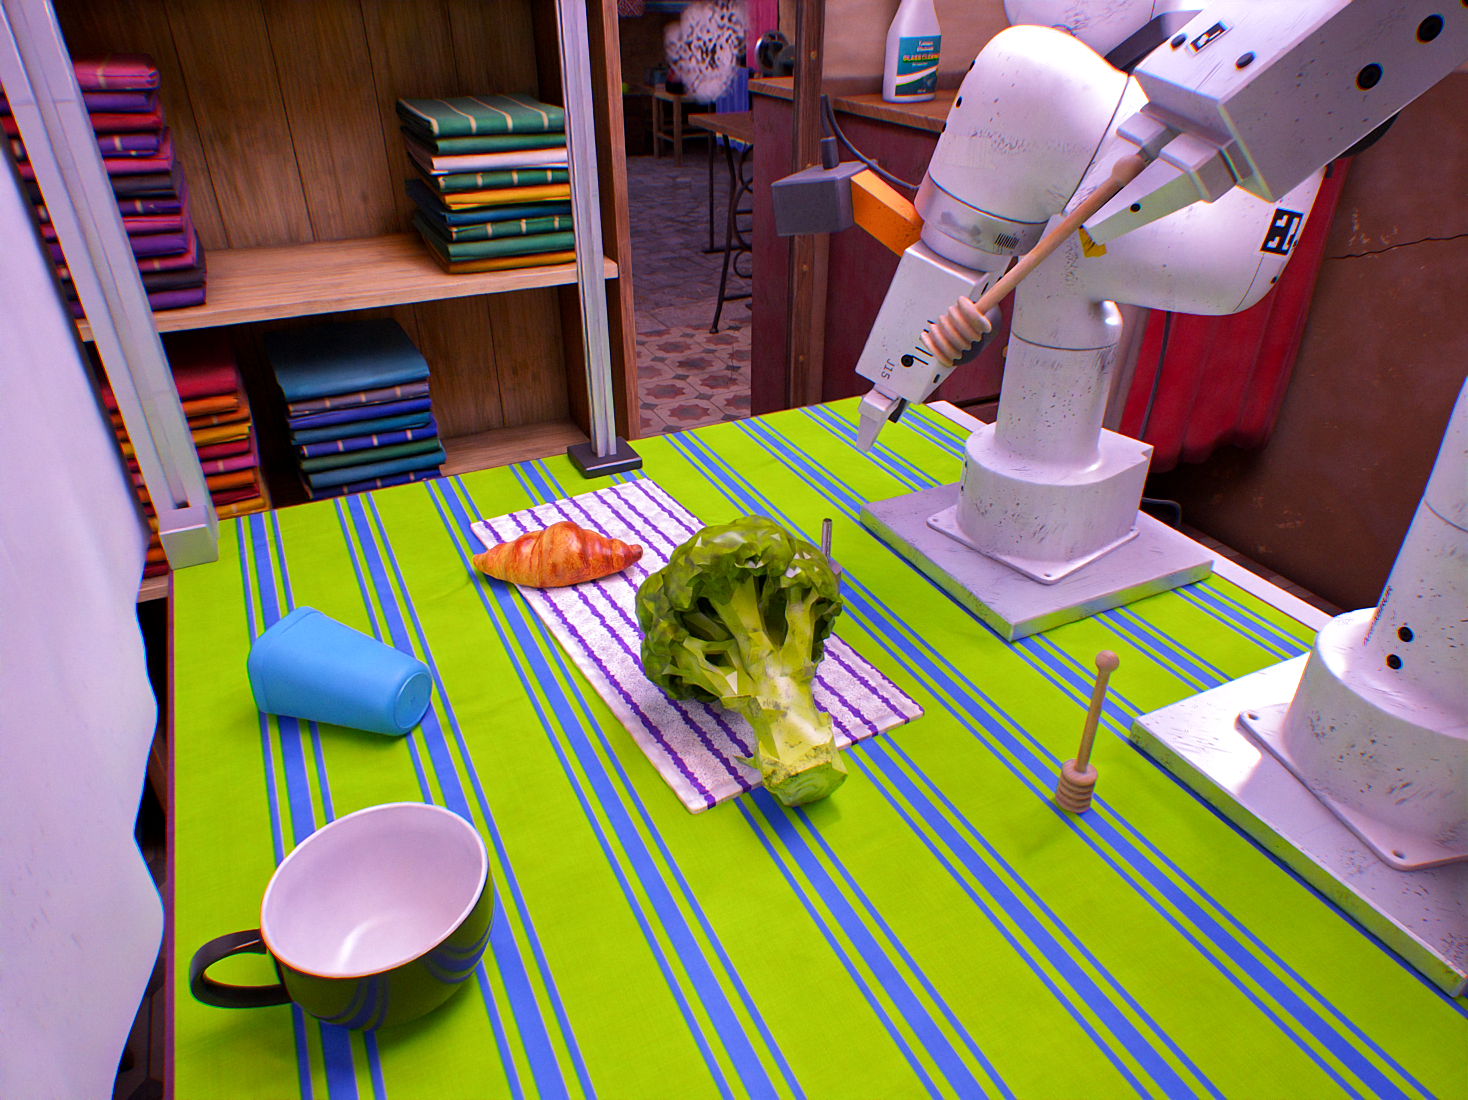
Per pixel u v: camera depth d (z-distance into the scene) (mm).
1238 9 383
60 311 739
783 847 560
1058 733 643
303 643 630
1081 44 520
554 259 1394
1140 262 658
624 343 1471
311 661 621
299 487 1597
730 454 1011
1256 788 576
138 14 1311
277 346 1467
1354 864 528
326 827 488
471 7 1471
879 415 622
